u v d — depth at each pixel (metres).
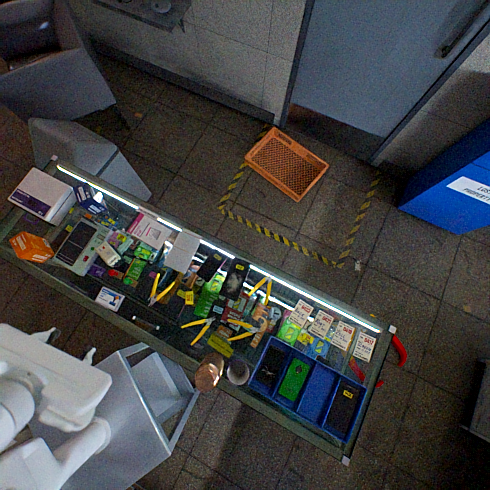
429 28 1.193
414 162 1.888
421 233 1.953
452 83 1.338
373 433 1.621
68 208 1.022
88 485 0.898
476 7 1.064
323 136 2.094
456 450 1.586
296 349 0.854
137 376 1.446
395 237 1.950
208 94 2.291
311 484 1.560
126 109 2.324
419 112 1.551
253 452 1.610
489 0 0.990
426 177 1.748
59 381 0.347
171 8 1.626
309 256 1.928
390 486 1.547
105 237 0.971
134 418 0.948
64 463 0.721
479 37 1.133
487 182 1.397
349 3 1.254
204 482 1.576
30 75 1.570
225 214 2.033
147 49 2.177
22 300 1.896
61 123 1.390
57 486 0.669
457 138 1.580
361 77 1.537
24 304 1.888
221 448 1.620
